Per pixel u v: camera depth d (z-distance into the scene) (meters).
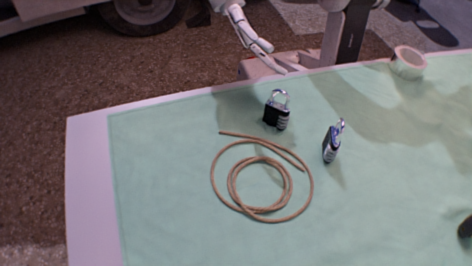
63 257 1.159
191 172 0.562
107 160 0.568
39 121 1.609
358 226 0.508
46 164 1.438
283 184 0.556
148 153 0.583
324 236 0.496
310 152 0.602
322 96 0.701
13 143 1.502
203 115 0.648
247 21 0.545
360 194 0.548
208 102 0.671
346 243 0.488
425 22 2.600
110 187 0.533
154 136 0.608
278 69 0.556
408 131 0.651
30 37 2.139
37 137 1.539
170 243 0.478
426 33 2.461
